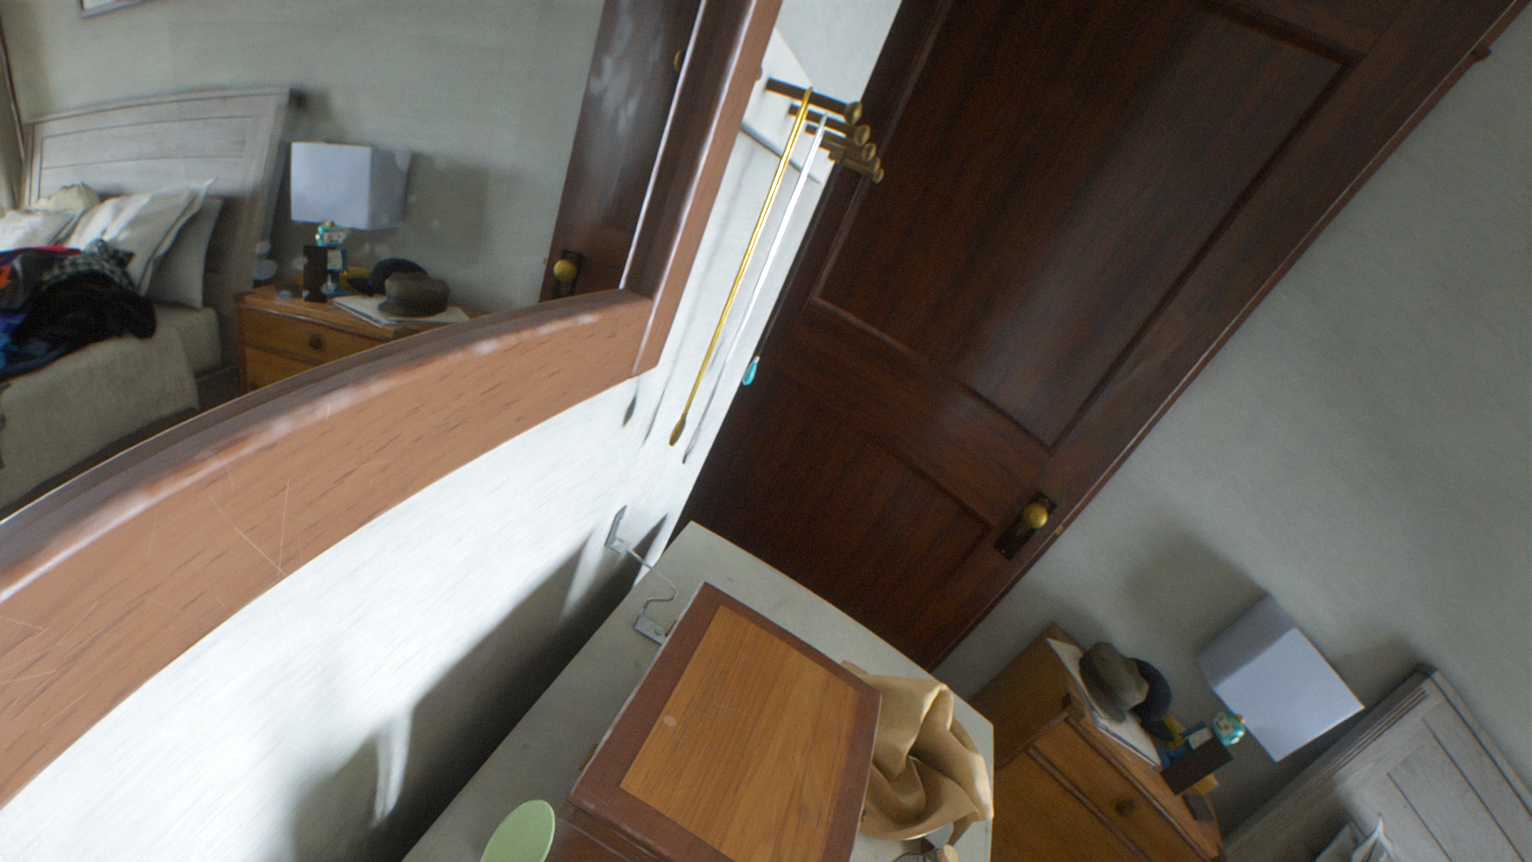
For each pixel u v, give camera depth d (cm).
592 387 22.2
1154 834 95.5
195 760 20.2
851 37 18.5
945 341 84.4
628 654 54.0
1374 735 56.6
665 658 37.6
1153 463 73.4
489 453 23.8
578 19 7.8
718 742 34.7
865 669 59.0
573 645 67.0
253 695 21.0
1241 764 92.8
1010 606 121.8
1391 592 45.6
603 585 61.5
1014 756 112.6
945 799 43.8
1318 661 59.7
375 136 7.9
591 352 19.9
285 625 20.0
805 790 34.0
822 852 32.0
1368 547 45.8
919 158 61.5
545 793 45.7
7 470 7.8
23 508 8.6
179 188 6.4
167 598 11.7
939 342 85.5
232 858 27.1
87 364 7.7
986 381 83.1
